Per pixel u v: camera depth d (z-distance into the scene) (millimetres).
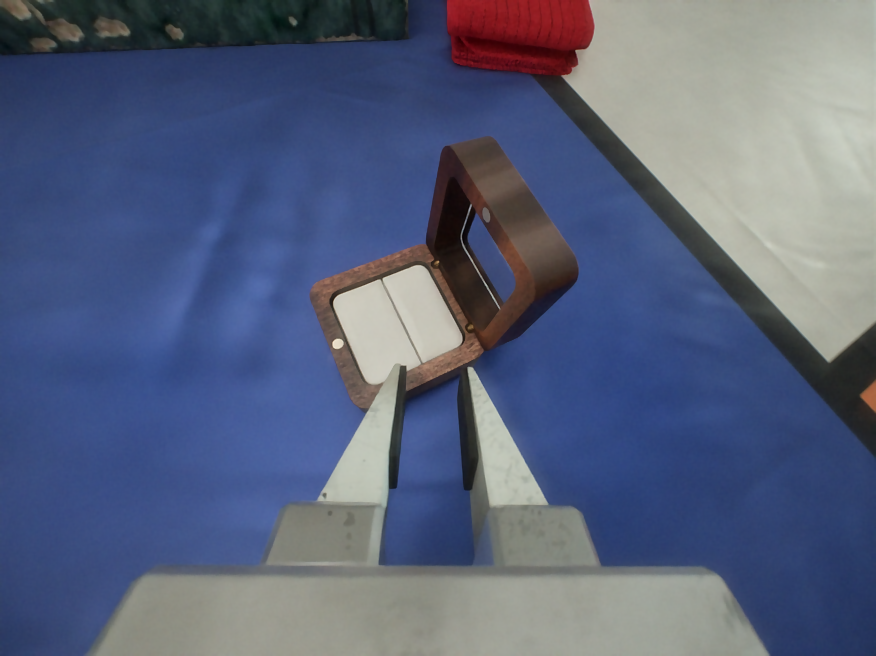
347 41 239
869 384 185
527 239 98
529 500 67
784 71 280
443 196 125
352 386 134
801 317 196
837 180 240
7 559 124
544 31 221
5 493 130
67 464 136
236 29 218
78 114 195
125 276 165
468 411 90
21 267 161
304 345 162
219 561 130
